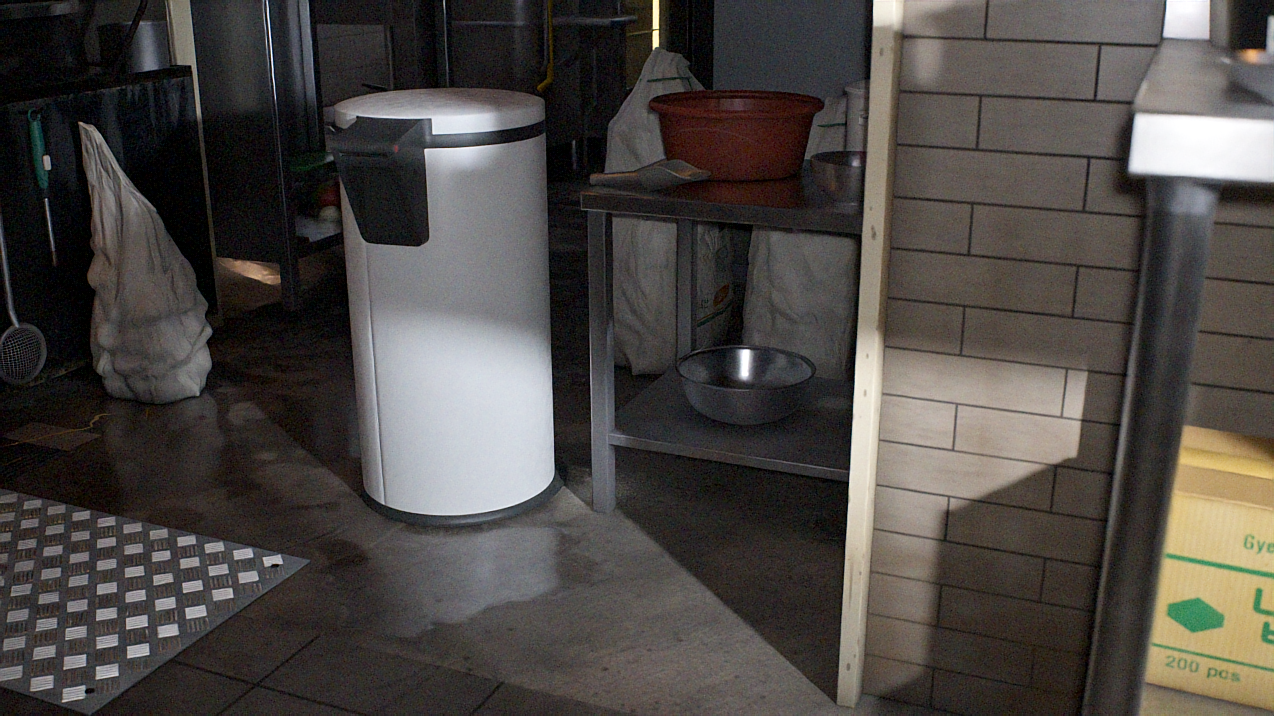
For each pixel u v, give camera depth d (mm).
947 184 1421
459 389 2069
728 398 2105
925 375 1498
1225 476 1212
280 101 3110
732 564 2008
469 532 2120
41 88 2568
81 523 2139
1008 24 1344
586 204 2014
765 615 1856
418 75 5058
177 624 1823
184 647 1765
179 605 1877
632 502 2230
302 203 3782
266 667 1724
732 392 2096
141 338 2648
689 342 2463
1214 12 1152
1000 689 1580
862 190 1869
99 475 2347
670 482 2311
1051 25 1327
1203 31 1233
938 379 1493
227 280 3695
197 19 3097
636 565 2006
